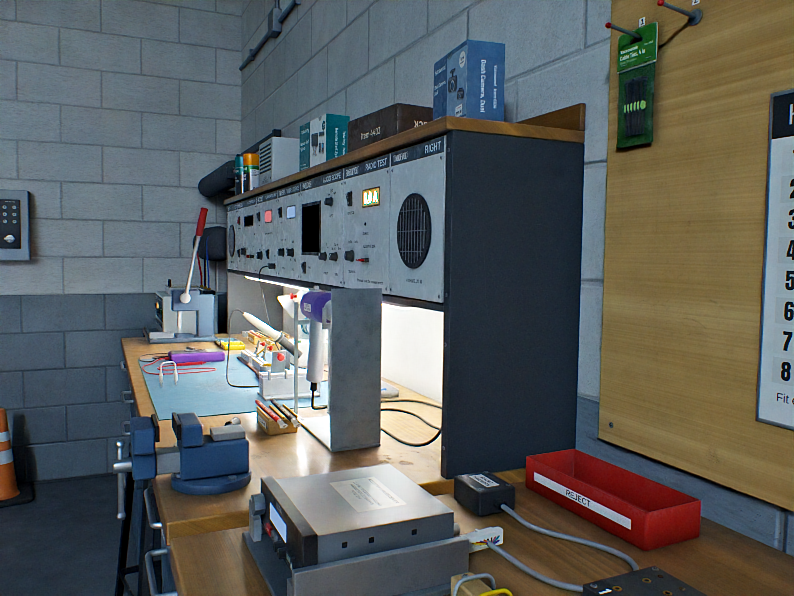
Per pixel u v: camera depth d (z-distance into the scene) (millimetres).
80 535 2861
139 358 2150
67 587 2417
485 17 1428
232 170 2900
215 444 1006
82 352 3574
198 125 3758
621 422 1044
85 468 3615
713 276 883
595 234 1122
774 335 800
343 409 1202
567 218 1127
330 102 2382
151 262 3696
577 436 1172
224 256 3067
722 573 752
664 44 953
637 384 1012
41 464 3520
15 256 3323
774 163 796
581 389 1160
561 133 1110
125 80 3580
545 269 1114
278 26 2973
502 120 1169
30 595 2354
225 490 985
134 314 3675
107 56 3534
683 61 922
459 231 1038
